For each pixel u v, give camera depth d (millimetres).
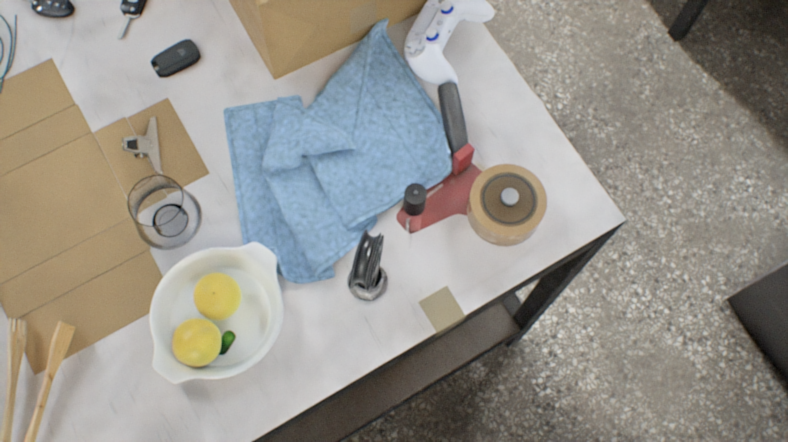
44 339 1055
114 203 1122
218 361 1042
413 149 1151
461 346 1741
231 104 1180
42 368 1042
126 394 1033
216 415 1025
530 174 1085
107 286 1081
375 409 1693
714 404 1917
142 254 1097
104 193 1128
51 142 1154
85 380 1039
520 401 1917
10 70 1197
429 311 1073
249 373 1043
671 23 2286
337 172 1121
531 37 2268
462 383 1931
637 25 2283
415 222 1073
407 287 1085
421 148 1152
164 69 1183
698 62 2242
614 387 1929
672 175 2123
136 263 1092
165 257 1098
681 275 2027
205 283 1016
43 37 1217
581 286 2016
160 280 1084
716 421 1903
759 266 2037
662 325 1983
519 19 2288
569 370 1943
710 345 1966
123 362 1048
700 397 1922
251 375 1043
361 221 1100
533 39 2265
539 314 1645
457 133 1114
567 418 1903
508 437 1888
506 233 1056
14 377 1016
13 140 1155
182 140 1157
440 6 1165
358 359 1051
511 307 1790
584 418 1904
